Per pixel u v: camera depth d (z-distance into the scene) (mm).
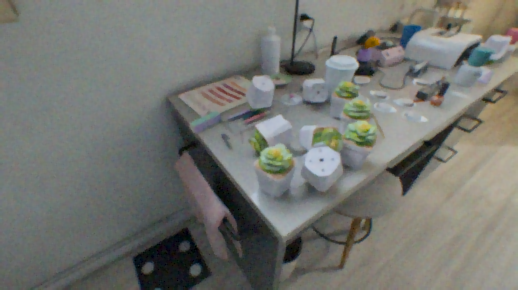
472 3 1813
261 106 652
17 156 653
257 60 942
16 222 755
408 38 1016
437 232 1148
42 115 632
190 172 674
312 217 421
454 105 683
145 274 1034
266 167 410
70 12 549
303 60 1016
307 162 408
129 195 957
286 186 451
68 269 993
